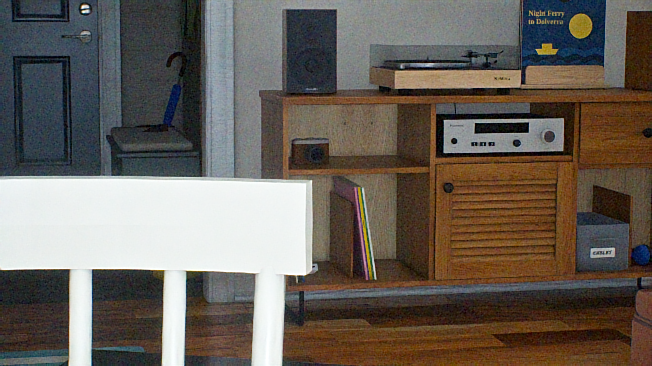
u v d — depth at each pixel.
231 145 4.617
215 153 4.615
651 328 2.783
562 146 4.392
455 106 4.732
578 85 4.677
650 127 4.434
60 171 6.791
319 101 4.155
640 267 4.583
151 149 5.584
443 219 4.318
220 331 4.244
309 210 0.970
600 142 4.402
